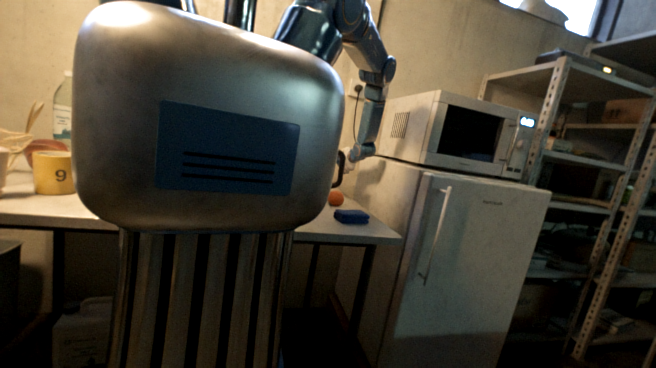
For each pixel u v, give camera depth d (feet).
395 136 3.821
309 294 4.436
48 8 3.234
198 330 1.345
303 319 4.505
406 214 2.995
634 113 4.658
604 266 5.046
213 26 0.990
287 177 1.157
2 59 3.219
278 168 1.130
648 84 6.186
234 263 1.366
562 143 4.315
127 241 1.138
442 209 2.633
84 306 3.065
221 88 0.979
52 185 1.929
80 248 3.845
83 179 0.926
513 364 4.475
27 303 3.812
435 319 3.075
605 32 6.221
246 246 1.301
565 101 5.283
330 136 1.246
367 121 3.016
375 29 2.105
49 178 1.912
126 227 1.095
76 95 0.892
